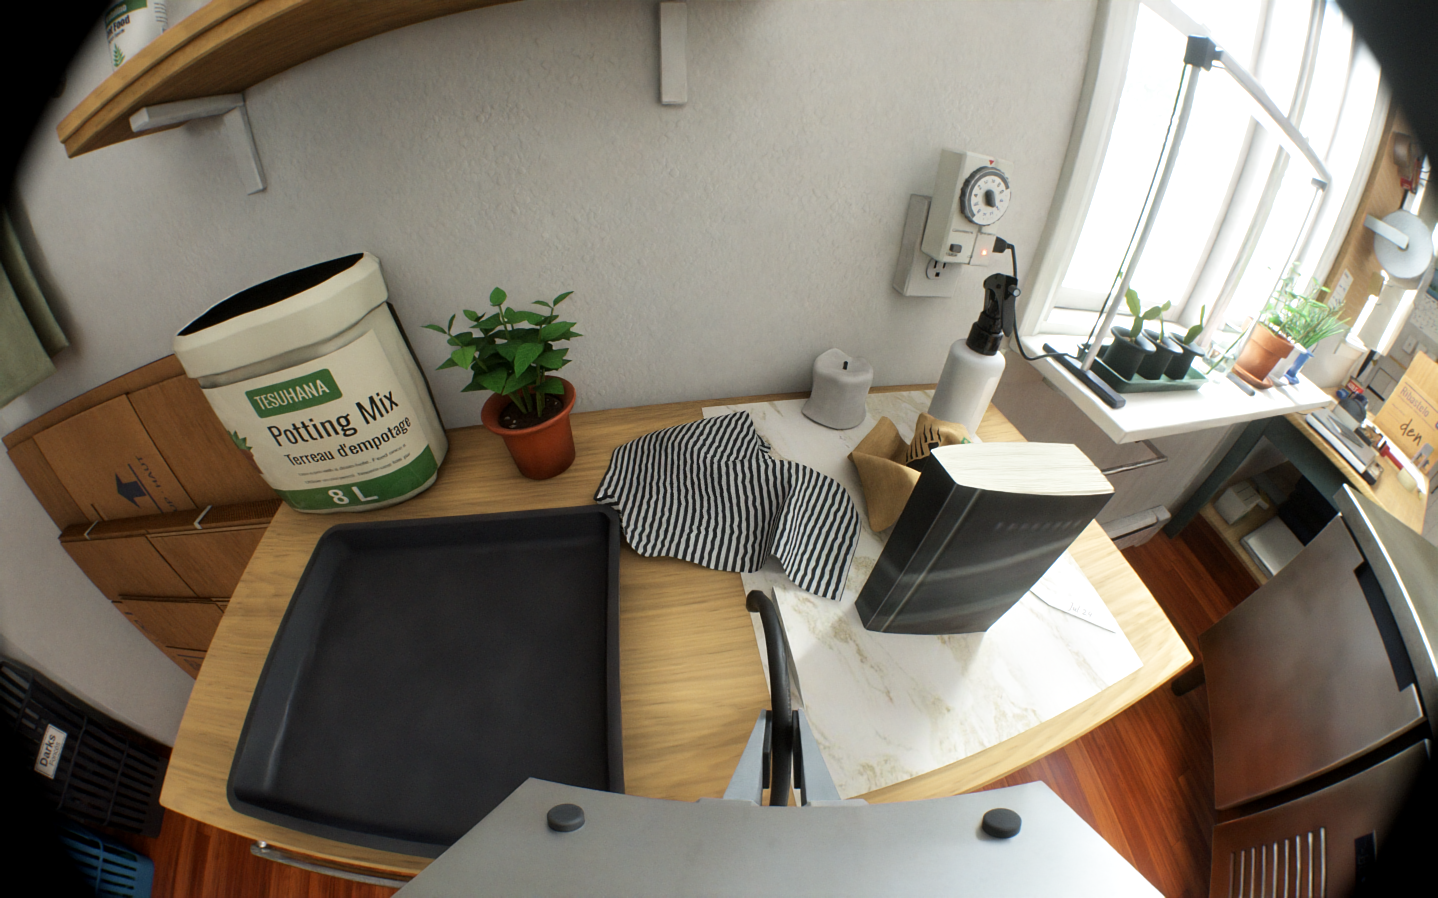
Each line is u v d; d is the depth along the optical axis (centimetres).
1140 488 106.6
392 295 38.7
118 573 38.5
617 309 46.0
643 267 43.3
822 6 27.5
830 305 50.2
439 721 25.1
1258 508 116.3
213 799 16.0
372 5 15.8
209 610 46.0
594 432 49.8
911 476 37.0
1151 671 26.8
